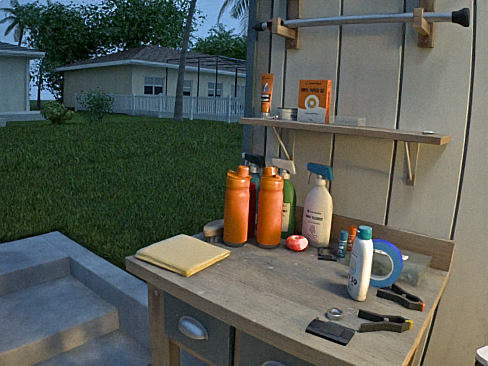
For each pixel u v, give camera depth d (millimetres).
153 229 2694
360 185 1150
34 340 1522
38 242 2345
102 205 3154
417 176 1036
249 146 1383
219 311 788
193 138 8979
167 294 952
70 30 30235
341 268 994
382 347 644
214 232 1130
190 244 1072
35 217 2746
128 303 1808
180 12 33362
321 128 1027
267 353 762
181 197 3510
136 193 3718
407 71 1017
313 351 648
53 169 4682
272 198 1080
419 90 1003
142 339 1777
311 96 1117
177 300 929
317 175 1127
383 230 1080
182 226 2817
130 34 31400
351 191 1171
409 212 1061
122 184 4078
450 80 945
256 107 1363
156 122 14252
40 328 1621
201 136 9429
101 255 2231
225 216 1112
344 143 1168
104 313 1830
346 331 683
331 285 894
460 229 972
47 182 3897
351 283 829
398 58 1028
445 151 978
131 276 1995
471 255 957
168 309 959
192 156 6316
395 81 1043
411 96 1019
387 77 1056
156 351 1055
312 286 887
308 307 789
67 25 29933
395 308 784
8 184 3653
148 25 33623
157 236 2593
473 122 921
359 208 1160
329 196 1115
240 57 43023
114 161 5442
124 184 4037
